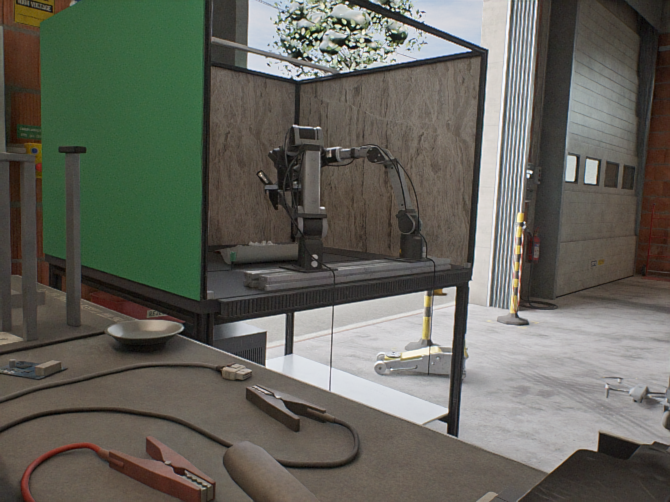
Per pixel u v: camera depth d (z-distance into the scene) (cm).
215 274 178.3
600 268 753.0
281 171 197.5
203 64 130.5
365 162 263.3
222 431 54.7
